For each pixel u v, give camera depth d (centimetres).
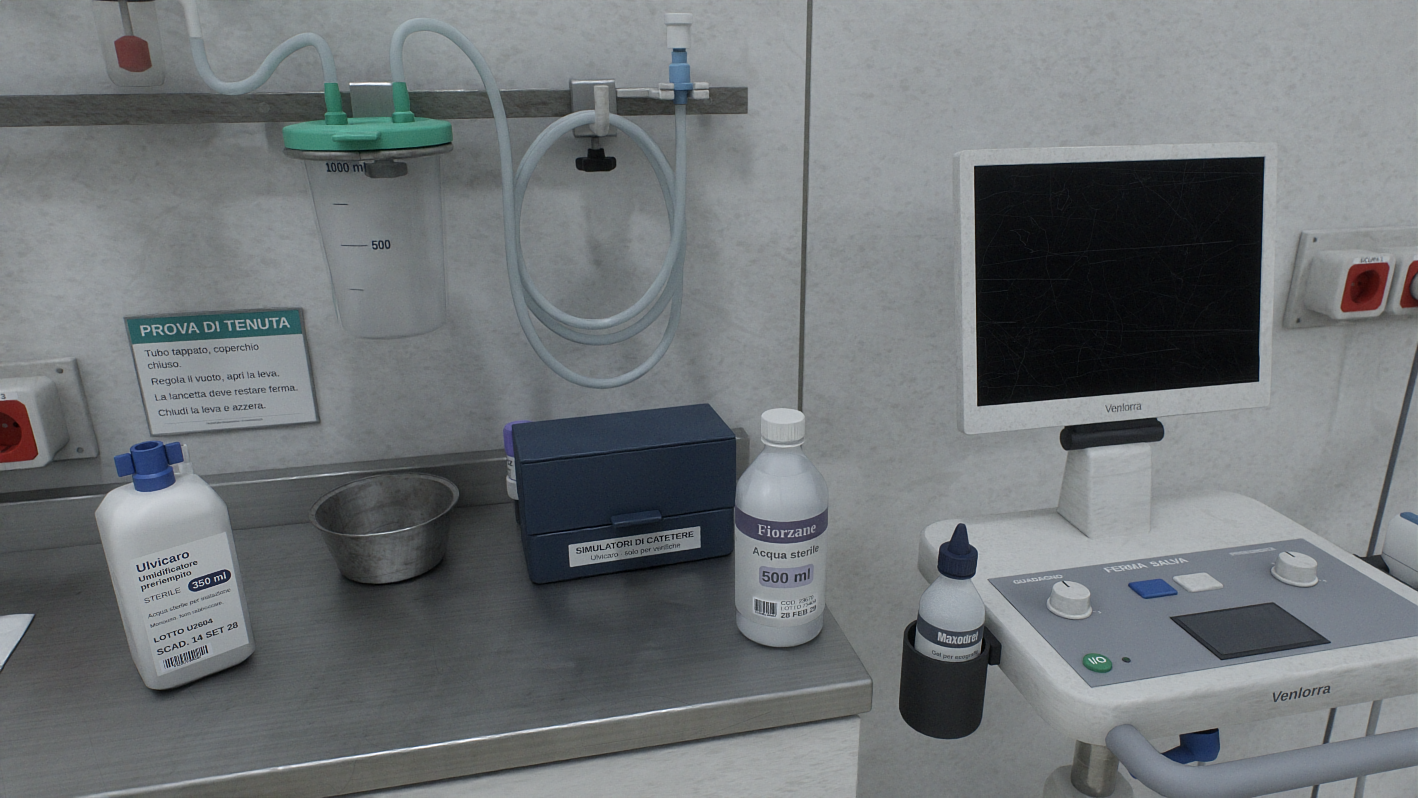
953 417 110.7
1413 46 107.8
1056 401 87.2
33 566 86.5
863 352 105.3
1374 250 114.6
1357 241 113.6
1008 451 114.0
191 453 92.9
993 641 76.8
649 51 89.8
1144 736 68.5
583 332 97.5
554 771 66.6
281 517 93.9
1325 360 120.0
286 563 86.7
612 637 75.1
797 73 93.6
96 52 80.1
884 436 109.5
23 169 81.8
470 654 73.1
